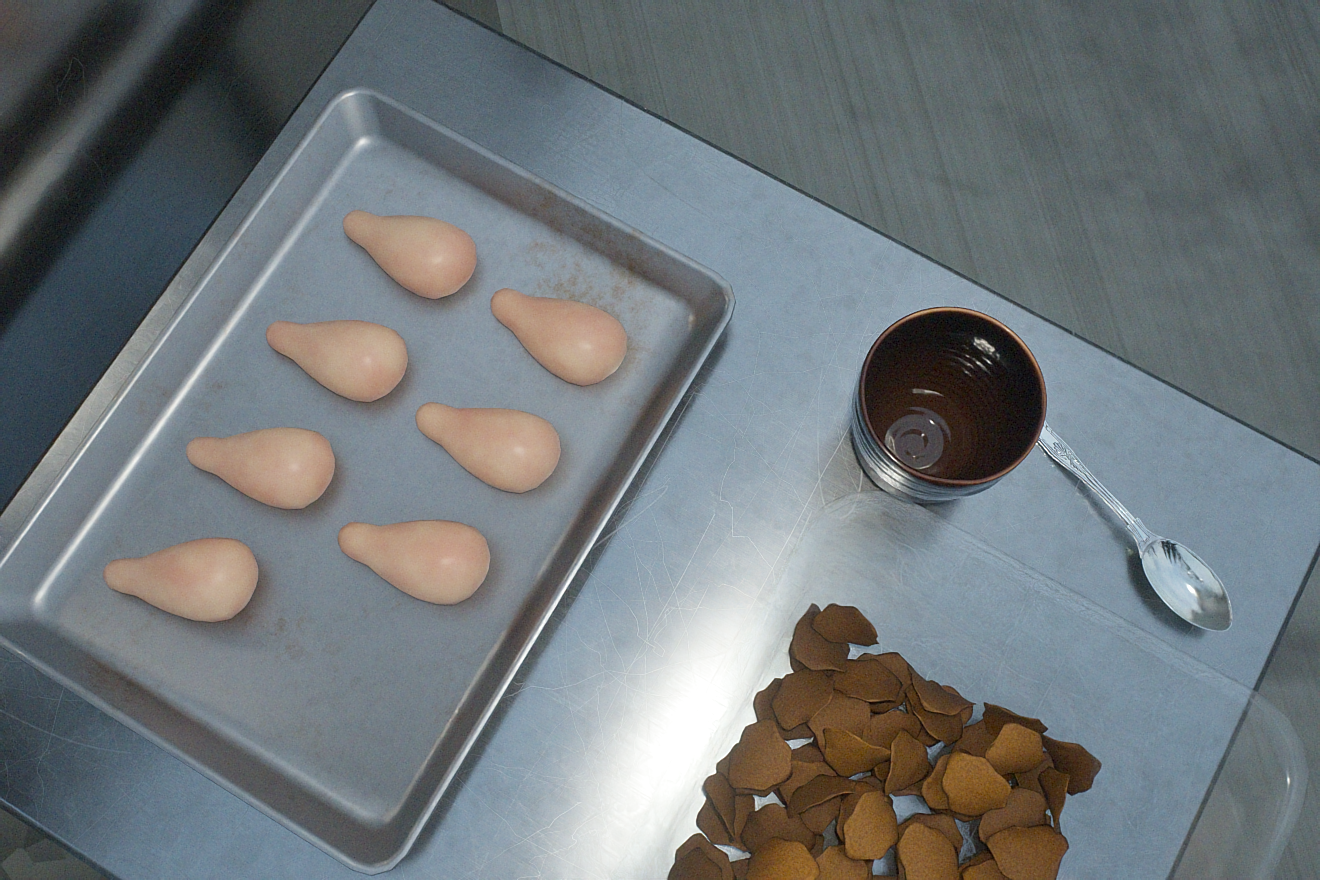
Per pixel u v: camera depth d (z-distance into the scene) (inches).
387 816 23.16
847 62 62.62
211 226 26.32
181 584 22.94
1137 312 59.26
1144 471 24.90
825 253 26.08
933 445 24.69
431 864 23.01
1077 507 24.71
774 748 22.70
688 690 23.81
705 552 24.48
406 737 23.55
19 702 23.75
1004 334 21.85
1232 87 62.28
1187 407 25.24
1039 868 21.73
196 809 23.26
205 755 22.78
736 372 25.42
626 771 23.43
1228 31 63.07
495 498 24.72
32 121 22.59
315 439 23.92
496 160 25.58
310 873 22.97
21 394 26.34
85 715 23.69
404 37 27.37
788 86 62.28
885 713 22.83
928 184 60.93
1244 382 58.38
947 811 22.88
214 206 29.31
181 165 27.33
